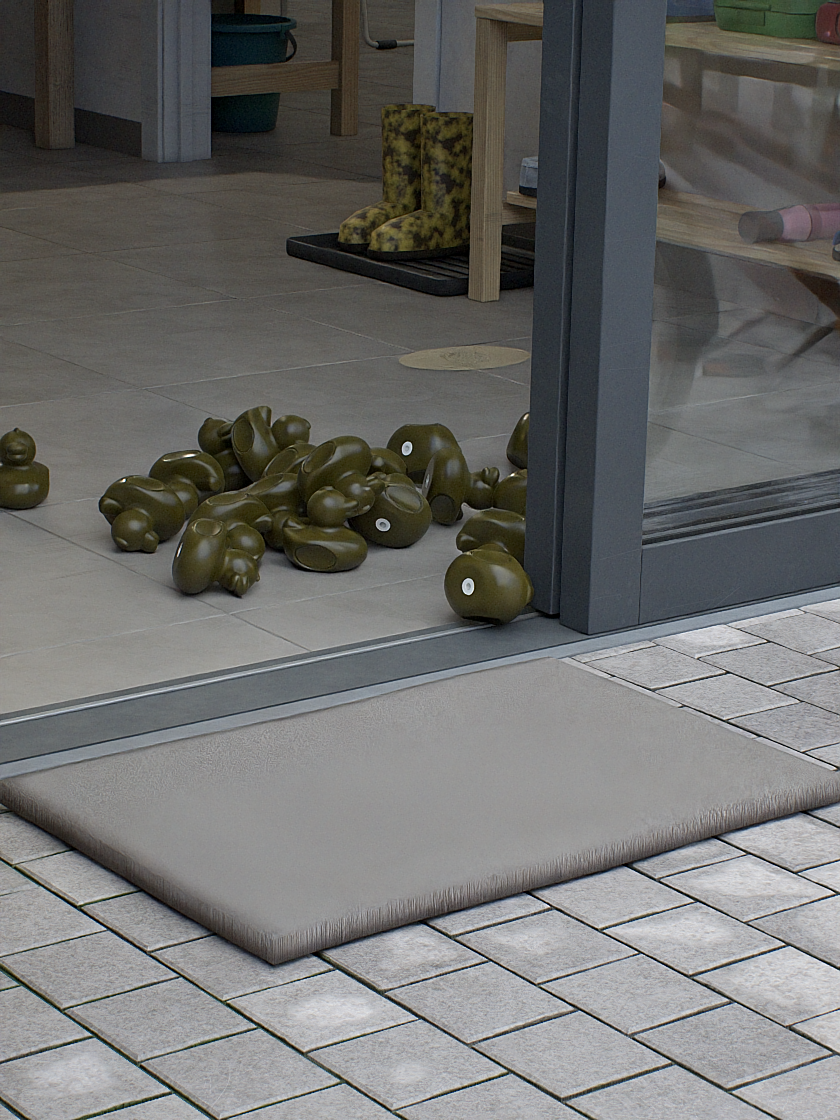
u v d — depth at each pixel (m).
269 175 5.681
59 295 4.456
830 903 2.209
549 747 2.488
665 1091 1.898
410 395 3.847
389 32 8.367
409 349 4.131
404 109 4.916
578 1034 1.977
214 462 3.223
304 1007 2.009
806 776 2.409
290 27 6.218
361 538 3.046
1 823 2.329
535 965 2.087
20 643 2.781
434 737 2.506
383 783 2.398
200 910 2.129
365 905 2.124
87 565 3.042
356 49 6.210
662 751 2.463
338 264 4.713
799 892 2.228
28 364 3.977
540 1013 2.009
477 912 2.177
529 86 4.853
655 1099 1.887
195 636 2.815
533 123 4.859
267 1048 1.946
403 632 2.843
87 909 2.168
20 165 5.735
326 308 4.405
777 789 2.378
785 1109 1.878
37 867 2.243
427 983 2.052
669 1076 1.920
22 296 4.441
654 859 2.286
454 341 4.191
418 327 4.283
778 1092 1.901
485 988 2.046
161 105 5.783
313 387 3.880
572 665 2.680
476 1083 1.910
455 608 2.853
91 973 2.056
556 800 2.368
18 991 2.023
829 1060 1.948
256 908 2.114
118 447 3.537
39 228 5.034
